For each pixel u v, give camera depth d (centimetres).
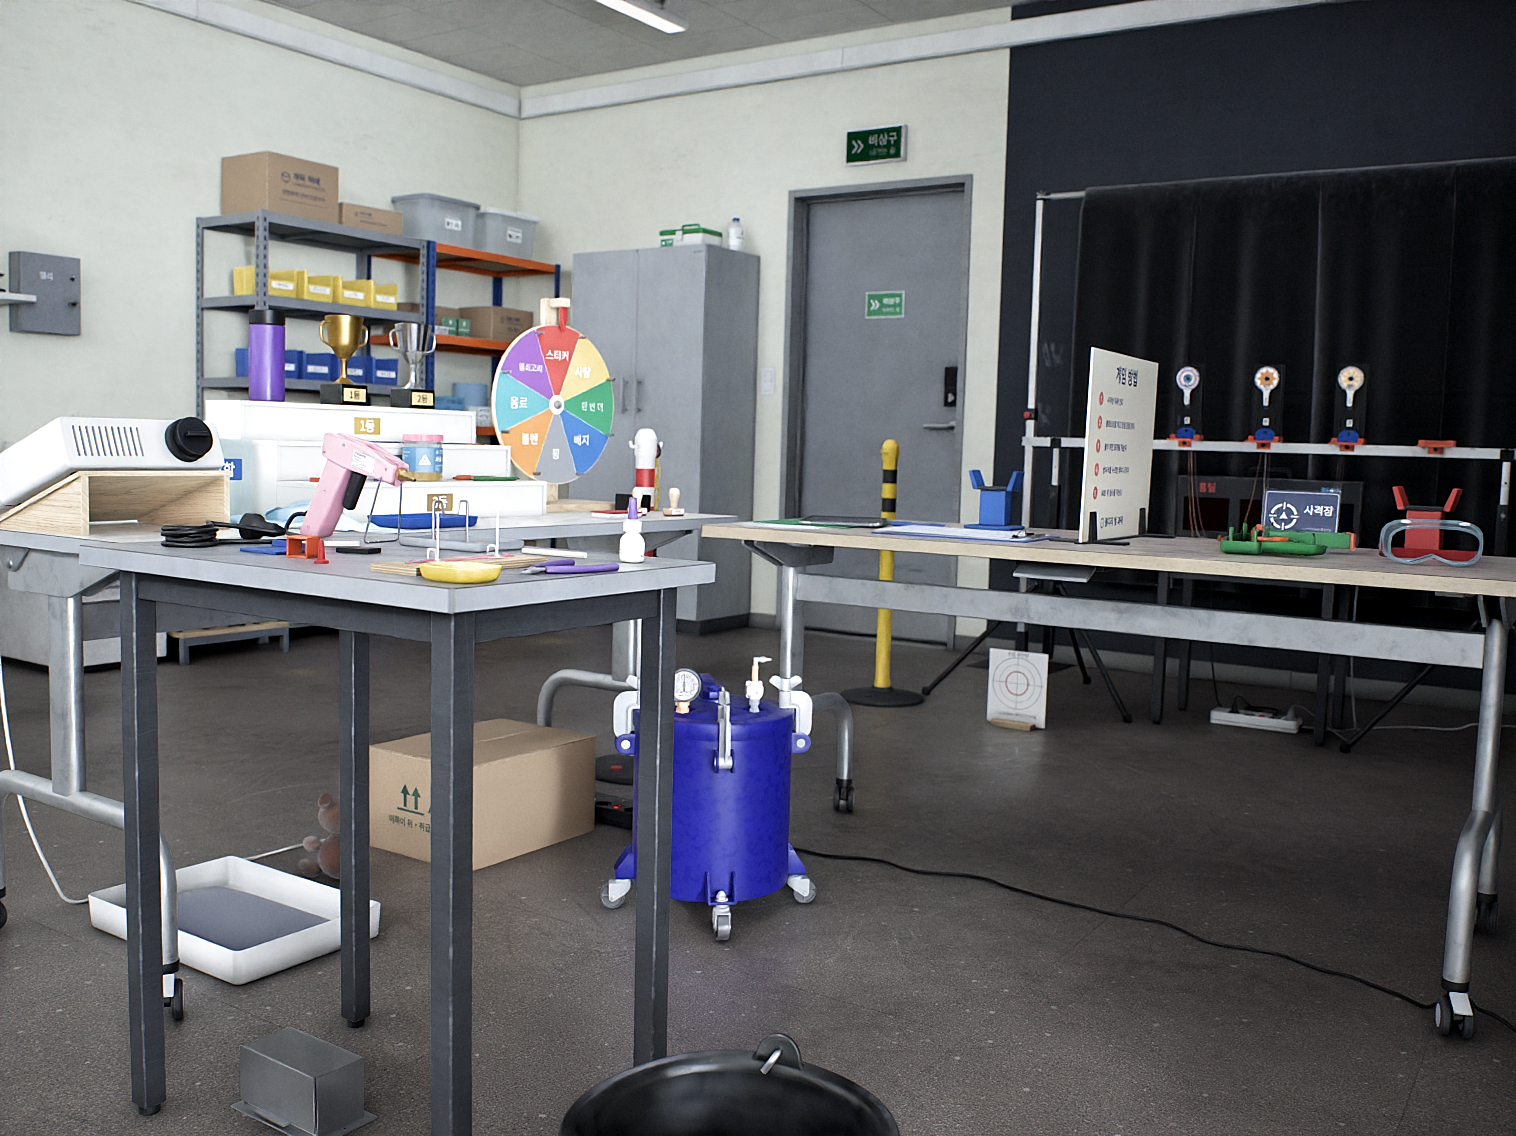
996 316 578.7
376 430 281.2
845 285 631.6
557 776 293.1
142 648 164.7
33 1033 191.8
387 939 234.3
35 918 237.4
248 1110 171.9
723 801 241.0
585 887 265.5
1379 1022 209.9
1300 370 491.0
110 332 537.6
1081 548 237.5
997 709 439.2
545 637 603.3
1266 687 523.7
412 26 618.0
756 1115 134.2
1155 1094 184.6
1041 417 570.1
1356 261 477.0
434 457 267.9
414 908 250.3
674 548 624.9
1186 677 468.0
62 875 261.1
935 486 611.9
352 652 192.6
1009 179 571.8
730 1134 134.2
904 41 589.6
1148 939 245.0
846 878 276.0
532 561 151.9
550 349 315.8
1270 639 243.1
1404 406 467.8
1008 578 582.6
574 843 294.6
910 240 611.7
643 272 625.8
